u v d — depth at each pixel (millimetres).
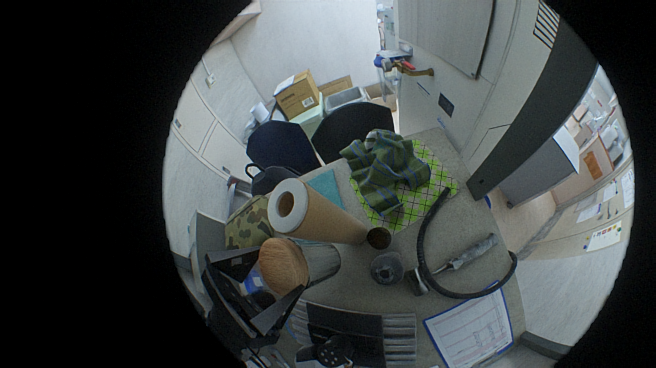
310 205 125
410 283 299
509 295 257
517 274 673
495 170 256
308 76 910
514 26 74
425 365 187
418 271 282
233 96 529
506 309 238
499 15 74
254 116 712
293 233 114
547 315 184
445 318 253
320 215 142
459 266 282
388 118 643
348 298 284
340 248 334
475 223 346
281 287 116
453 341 219
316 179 401
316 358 88
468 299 269
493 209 1246
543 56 117
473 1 79
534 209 1208
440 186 385
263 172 476
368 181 353
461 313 255
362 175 376
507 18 67
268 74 850
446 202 371
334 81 1412
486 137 406
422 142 441
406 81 582
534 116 127
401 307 275
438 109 457
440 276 302
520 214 1203
